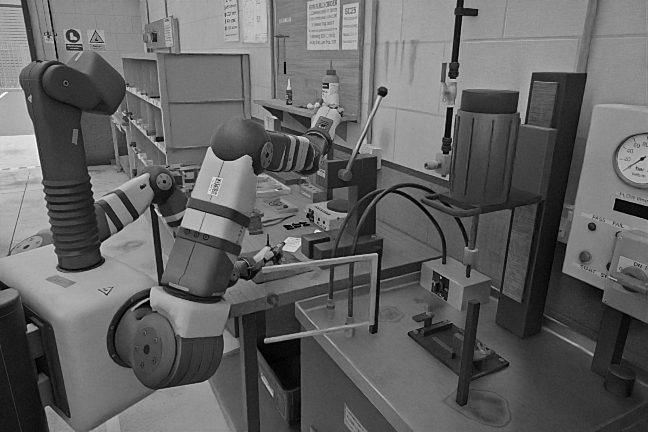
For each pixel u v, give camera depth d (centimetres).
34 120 64.4
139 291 68.0
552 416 93.2
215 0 341.2
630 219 92.5
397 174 175.4
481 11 130.3
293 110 210.5
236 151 64.7
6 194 532.7
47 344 66.2
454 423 91.2
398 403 96.3
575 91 100.6
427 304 135.0
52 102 64.0
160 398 219.2
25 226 435.0
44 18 596.6
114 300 65.1
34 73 62.2
